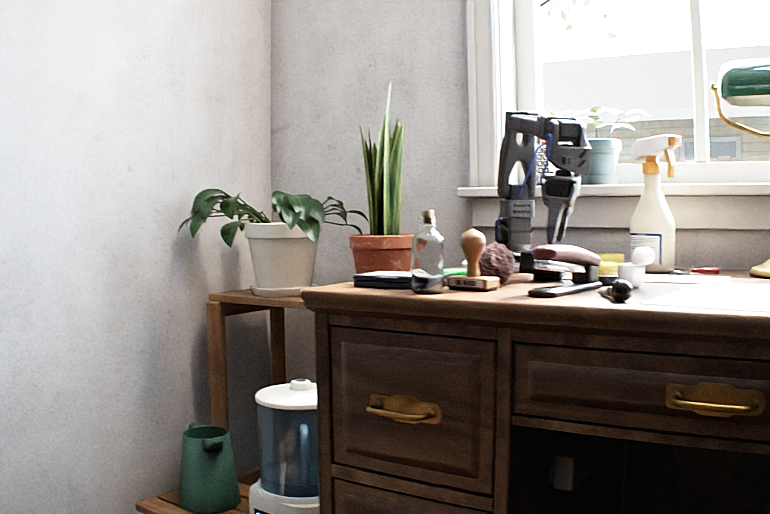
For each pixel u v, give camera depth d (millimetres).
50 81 1236
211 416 1530
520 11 1459
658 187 1126
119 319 1391
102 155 1345
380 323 886
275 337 1682
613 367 728
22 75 1185
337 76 1640
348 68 1622
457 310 807
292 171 1729
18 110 1184
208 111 1580
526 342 792
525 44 1459
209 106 1582
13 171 1182
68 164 1280
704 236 1212
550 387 763
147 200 1445
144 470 1443
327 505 951
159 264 1477
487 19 1406
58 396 1270
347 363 914
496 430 806
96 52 1318
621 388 719
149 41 1427
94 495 1334
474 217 1453
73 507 1291
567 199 969
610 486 1213
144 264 1443
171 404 1509
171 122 1491
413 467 873
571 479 914
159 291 1478
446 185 1499
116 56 1359
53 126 1248
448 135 1490
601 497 1165
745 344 649
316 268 1704
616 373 723
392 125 1565
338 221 1660
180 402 1530
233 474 1373
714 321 649
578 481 935
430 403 847
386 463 895
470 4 1418
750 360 651
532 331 776
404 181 1556
